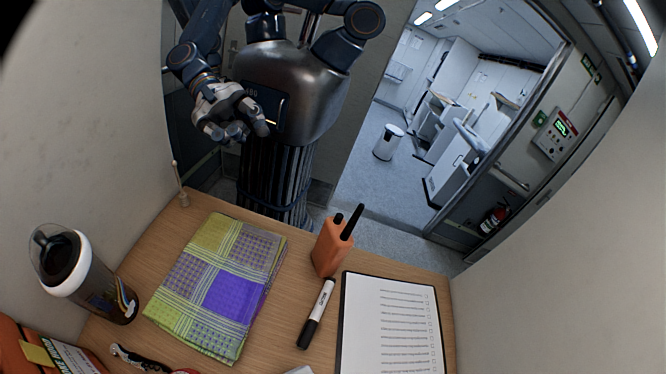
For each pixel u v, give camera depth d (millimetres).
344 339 303
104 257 196
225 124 1238
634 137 93
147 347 184
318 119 580
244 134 319
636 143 91
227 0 260
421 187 2531
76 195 130
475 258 1817
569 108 777
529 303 235
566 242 203
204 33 251
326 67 475
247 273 316
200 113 268
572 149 948
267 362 246
